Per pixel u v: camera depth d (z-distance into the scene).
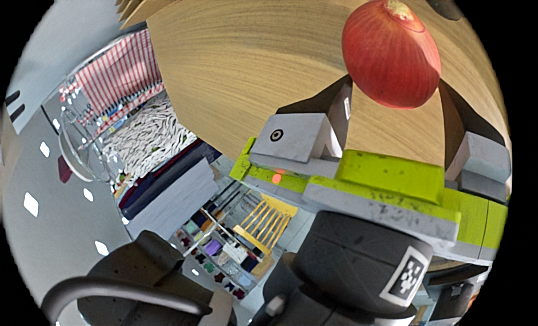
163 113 0.874
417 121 0.092
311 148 0.068
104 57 0.439
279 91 0.190
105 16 0.196
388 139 0.128
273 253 6.031
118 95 0.688
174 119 0.875
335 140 0.084
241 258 2.614
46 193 0.706
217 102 0.297
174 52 0.272
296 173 0.073
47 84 0.295
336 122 0.082
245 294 4.992
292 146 0.075
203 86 0.291
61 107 1.808
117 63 0.534
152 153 0.763
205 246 6.268
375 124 0.131
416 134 0.099
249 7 0.124
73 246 0.812
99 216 1.902
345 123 0.092
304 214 2.214
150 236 0.054
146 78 0.786
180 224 1.508
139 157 0.733
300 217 2.361
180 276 0.053
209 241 6.412
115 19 0.296
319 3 0.085
